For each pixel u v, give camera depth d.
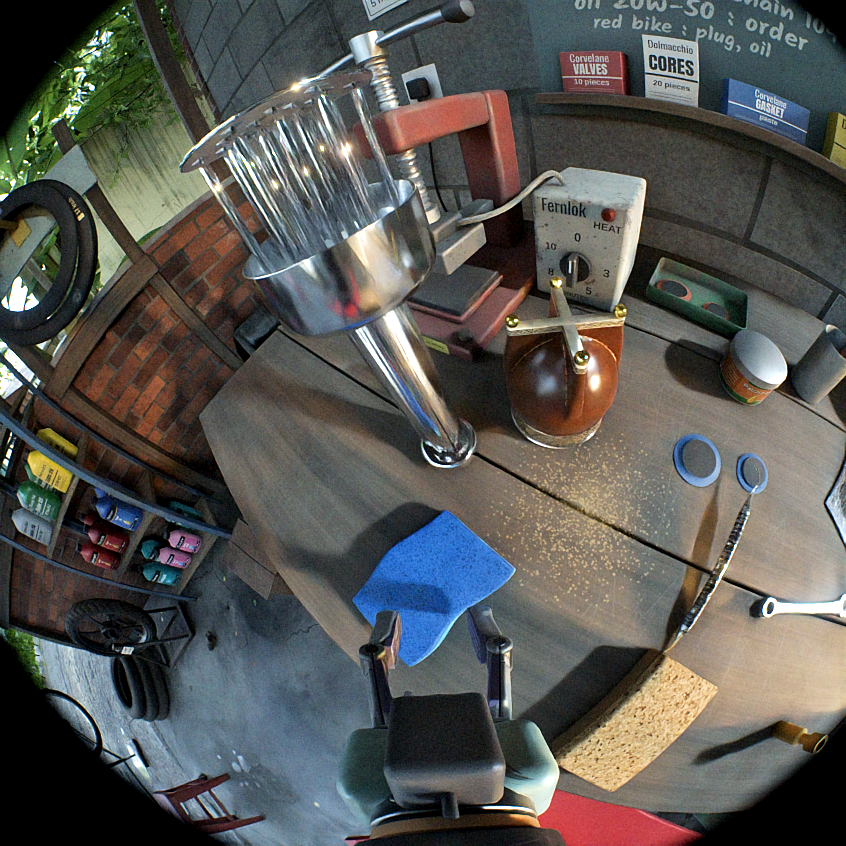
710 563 0.140
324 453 0.272
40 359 0.343
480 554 0.169
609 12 0.119
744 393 0.189
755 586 0.113
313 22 0.247
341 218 0.080
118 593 0.689
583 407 0.176
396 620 0.119
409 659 0.134
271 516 0.241
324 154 0.075
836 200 0.105
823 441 0.142
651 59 0.131
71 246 0.305
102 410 0.651
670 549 0.157
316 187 0.064
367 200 0.070
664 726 0.065
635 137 0.261
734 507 0.155
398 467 0.248
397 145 0.180
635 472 0.199
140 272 0.632
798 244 0.192
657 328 0.272
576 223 0.239
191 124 0.546
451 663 0.146
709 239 0.299
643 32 0.122
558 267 0.294
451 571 0.166
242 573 0.725
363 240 0.070
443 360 0.309
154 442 0.921
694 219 0.296
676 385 0.230
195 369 1.031
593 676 0.120
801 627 0.068
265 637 0.790
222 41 0.282
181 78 0.370
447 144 0.436
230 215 0.063
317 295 0.075
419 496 0.228
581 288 0.296
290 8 0.206
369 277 0.078
